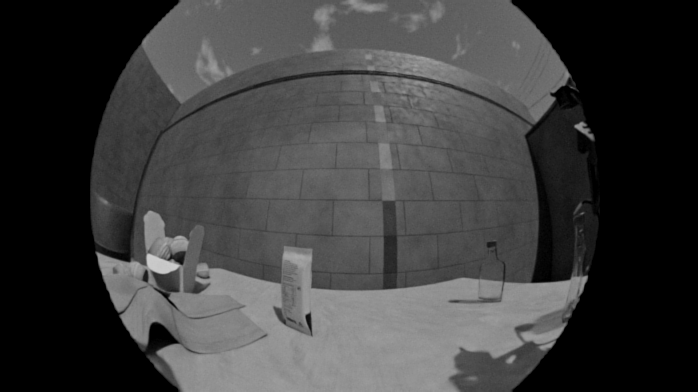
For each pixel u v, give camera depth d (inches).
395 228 32.83
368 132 41.24
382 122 42.37
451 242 30.88
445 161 37.62
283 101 48.25
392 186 35.92
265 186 37.43
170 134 55.42
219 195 37.45
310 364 5.15
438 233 31.82
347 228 33.35
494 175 35.71
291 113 45.54
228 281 17.53
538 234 27.11
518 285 8.88
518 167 36.36
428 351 5.54
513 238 28.82
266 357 4.89
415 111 43.91
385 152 38.94
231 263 31.24
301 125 43.34
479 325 6.14
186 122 55.24
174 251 7.64
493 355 2.32
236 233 33.74
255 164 39.84
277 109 46.93
